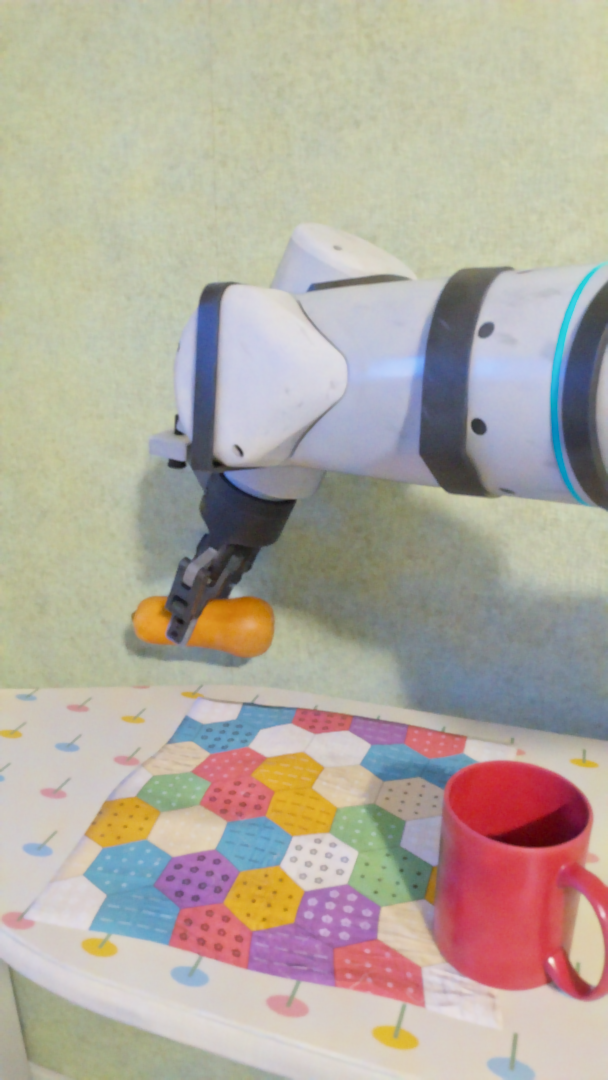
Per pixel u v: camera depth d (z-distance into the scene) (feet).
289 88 2.108
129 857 1.687
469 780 1.478
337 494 2.415
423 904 1.548
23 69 2.351
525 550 2.266
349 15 2.001
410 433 1.137
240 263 2.303
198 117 2.216
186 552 2.665
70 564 2.852
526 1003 1.319
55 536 2.838
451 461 1.073
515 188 1.994
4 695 2.392
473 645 2.408
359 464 1.272
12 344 2.660
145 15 2.178
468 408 1.045
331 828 1.785
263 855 1.691
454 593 2.380
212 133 2.218
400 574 2.422
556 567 2.250
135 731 2.195
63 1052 3.809
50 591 2.923
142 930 1.482
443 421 1.054
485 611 2.363
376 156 2.086
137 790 1.923
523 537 2.257
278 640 2.643
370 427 1.186
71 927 1.492
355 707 2.321
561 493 1.048
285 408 1.252
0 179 2.490
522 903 1.277
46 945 1.449
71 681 3.021
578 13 1.826
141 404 2.556
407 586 2.425
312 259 1.689
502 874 1.269
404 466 1.205
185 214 2.316
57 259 2.505
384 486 2.356
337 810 1.845
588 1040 1.244
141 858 1.684
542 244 2.012
